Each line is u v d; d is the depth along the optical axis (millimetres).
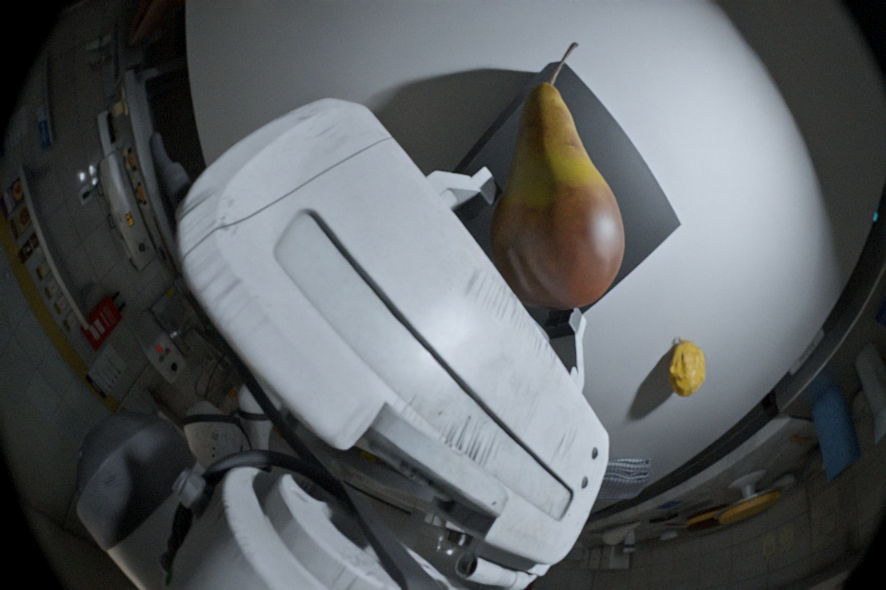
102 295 644
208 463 345
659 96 173
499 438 83
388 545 58
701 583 556
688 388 278
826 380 184
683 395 287
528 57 198
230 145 359
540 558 80
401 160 80
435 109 257
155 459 64
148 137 491
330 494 83
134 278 877
